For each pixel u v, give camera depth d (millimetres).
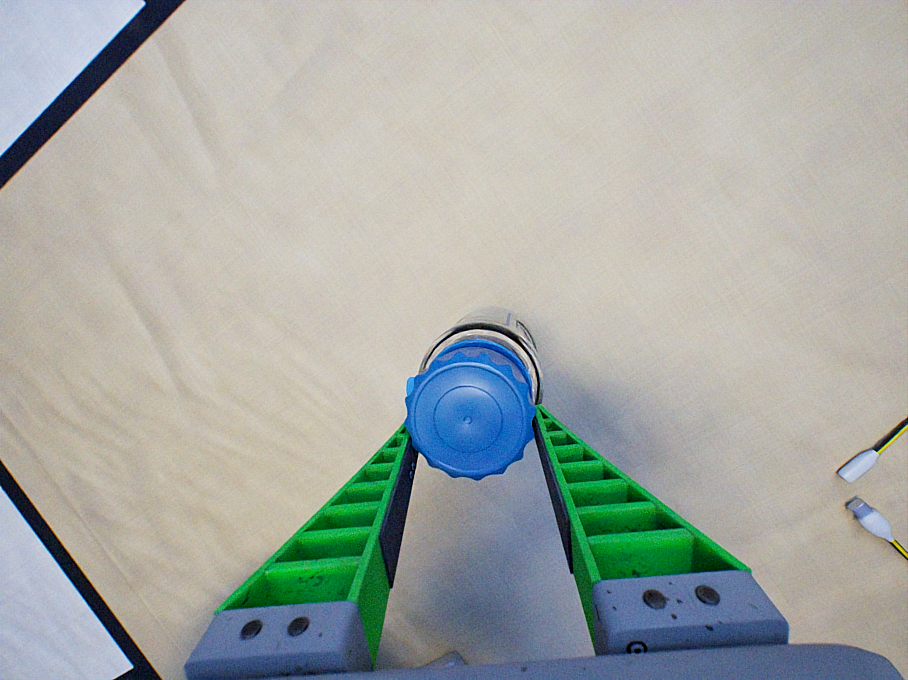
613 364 330
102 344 394
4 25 363
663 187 307
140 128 359
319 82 332
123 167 366
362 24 321
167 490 406
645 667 76
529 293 331
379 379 359
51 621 451
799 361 310
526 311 334
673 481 336
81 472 418
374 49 323
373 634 110
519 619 372
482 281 335
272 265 359
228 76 342
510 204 324
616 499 134
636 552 110
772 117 291
